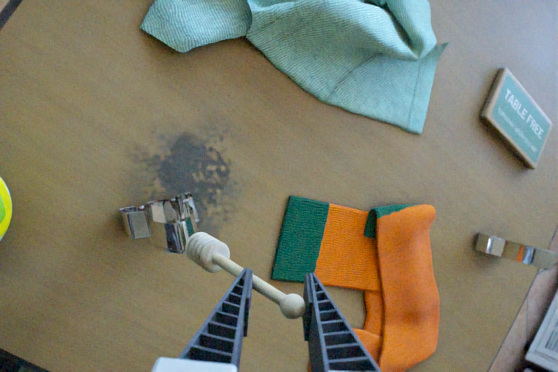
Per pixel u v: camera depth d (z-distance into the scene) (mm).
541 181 641
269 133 443
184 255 417
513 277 633
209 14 395
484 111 562
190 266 421
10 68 337
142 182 394
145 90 388
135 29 378
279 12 402
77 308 378
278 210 455
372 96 487
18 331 357
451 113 544
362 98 481
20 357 359
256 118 435
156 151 397
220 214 429
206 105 413
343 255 491
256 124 436
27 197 353
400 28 477
